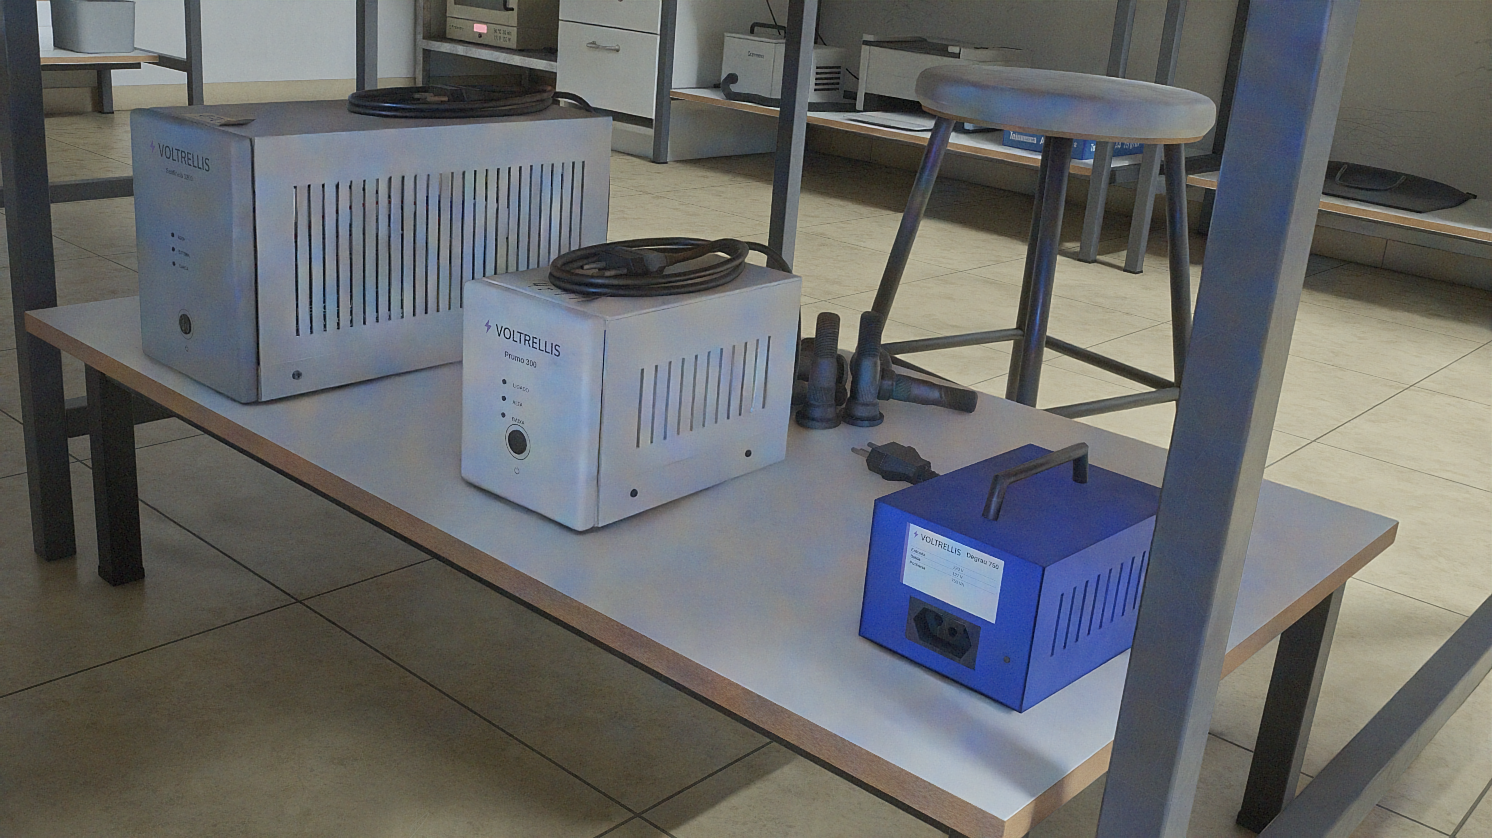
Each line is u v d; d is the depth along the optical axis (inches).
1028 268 68.83
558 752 44.14
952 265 116.29
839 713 27.79
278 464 39.06
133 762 41.69
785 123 79.60
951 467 41.43
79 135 142.22
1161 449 44.49
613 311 33.70
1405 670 53.94
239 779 41.36
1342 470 75.56
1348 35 19.97
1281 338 21.21
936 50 135.65
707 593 32.33
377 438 39.91
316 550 56.31
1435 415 86.78
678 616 31.14
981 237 128.61
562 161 47.71
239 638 49.18
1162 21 140.21
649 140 155.88
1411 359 99.44
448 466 38.35
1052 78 60.40
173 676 46.44
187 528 57.23
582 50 157.07
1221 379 21.27
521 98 47.01
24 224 49.27
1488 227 108.31
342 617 51.25
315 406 41.99
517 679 48.14
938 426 44.87
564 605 31.83
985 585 27.96
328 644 49.31
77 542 55.18
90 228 104.76
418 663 48.60
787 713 27.84
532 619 52.32
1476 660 41.91
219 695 45.59
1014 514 29.36
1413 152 127.07
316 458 38.12
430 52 186.56
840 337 92.59
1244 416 21.14
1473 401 90.48
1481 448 81.21
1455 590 61.56
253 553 55.58
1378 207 113.13
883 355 47.77
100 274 92.80
